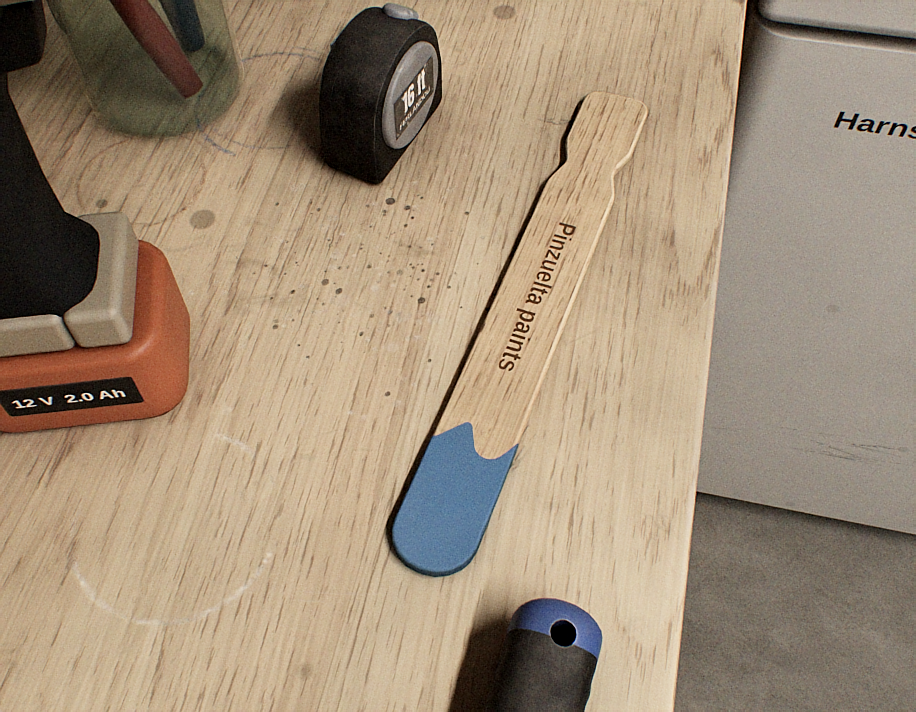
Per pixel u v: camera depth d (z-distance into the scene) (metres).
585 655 0.333
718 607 1.280
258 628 0.370
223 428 0.418
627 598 0.372
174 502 0.400
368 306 0.452
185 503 0.399
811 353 1.021
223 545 0.389
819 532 1.334
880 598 1.281
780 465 1.218
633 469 0.402
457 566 0.375
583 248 0.460
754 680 1.227
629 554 0.382
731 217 0.887
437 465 0.399
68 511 0.399
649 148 0.504
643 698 0.351
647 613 0.369
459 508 0.388
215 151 0.511
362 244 0.473
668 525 0.388
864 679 1.224
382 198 0.490
